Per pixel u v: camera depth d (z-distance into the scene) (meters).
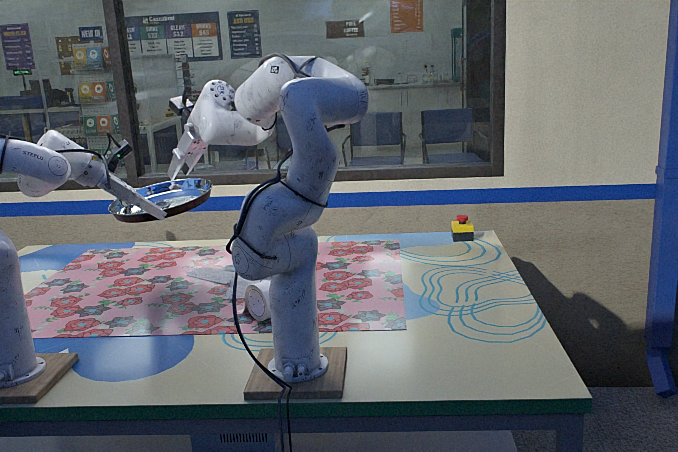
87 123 5.012
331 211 2.663
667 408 2.585
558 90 2.459
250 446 2.041
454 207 2.614
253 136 1.457
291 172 1.184
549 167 2.539
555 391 1.275
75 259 2.266
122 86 2.626
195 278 2.012
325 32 8.649
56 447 2.120
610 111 2.463
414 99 8.220
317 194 1.190
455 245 2.208
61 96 7.615
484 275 1.916
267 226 1.158
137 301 1.849
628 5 2.359
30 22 8.955
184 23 8.776
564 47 2.417
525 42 2.424
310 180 1.168
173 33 8.824
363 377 1.366
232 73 8.901
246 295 1.689
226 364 1.454
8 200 2.776
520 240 2.626
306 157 1.140
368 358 1.448
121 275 2.075
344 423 1.300
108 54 4.957
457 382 1.327
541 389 1.285
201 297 1.854
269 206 1.150
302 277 1.291
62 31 8.950
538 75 2.451
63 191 2.746
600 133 2.488
